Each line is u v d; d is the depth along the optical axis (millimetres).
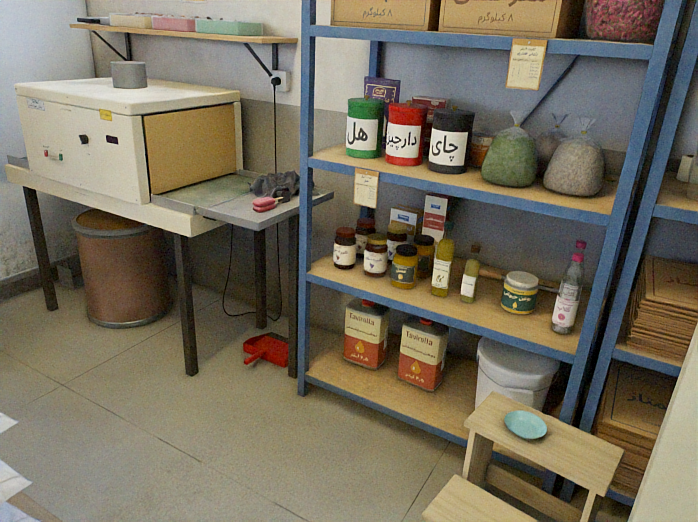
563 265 2044
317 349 2609
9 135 2705
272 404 2222
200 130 2263
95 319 2704
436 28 1665
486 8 1504
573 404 1660
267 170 2624
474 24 1535
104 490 1784
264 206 2050
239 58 2492
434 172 1755
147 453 1942
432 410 2052
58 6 2759
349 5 1700
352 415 2184
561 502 1667
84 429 2037
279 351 2571
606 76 1771
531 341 1669
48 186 2413
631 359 1567
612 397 1803
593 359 2103
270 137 2549
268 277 2856
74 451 1934
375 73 2135
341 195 2452
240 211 2044
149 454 1938
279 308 2890
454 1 1545
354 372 2250
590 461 1459
